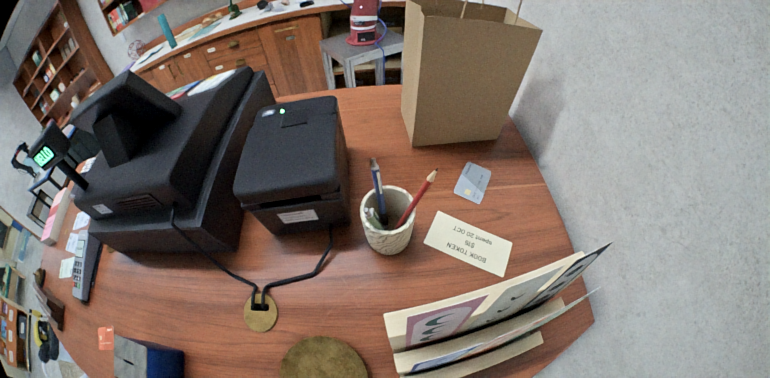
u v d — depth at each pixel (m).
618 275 0.274
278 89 1.632
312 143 0.300
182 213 0.270
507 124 0.532
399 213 0.371
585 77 0.304
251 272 0.338
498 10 0.343
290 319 0.306
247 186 0.263
